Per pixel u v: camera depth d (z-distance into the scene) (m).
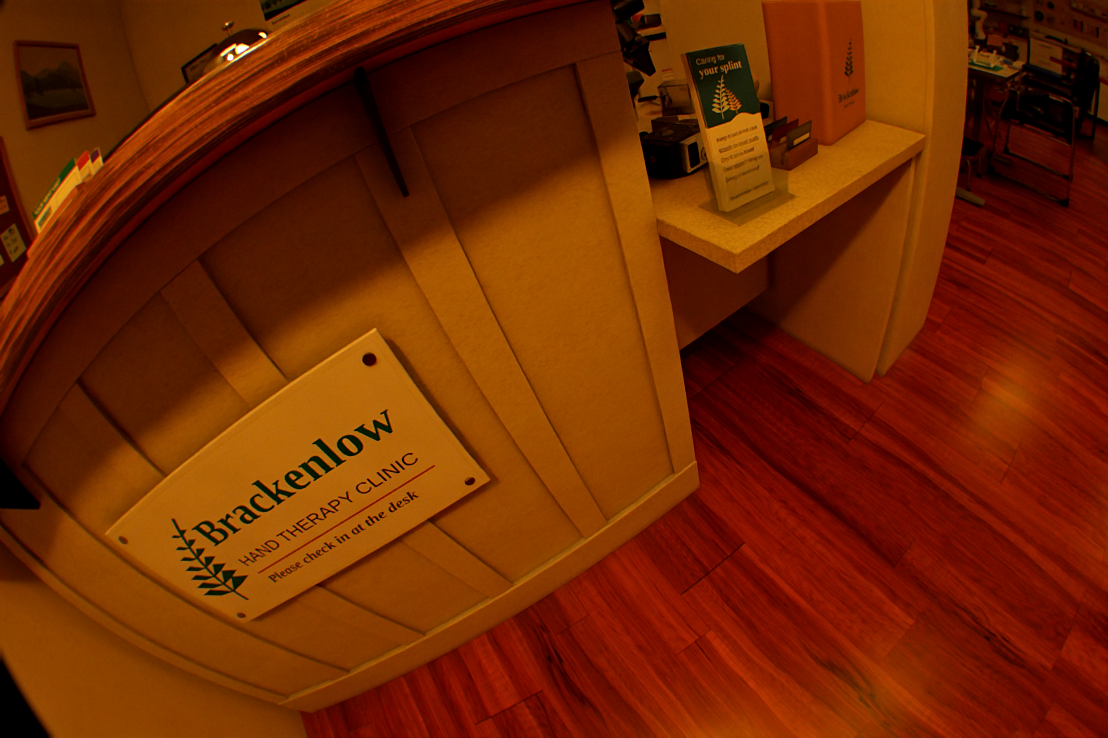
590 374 0.649
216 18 1.095
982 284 1.288
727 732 0.578
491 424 0.584
